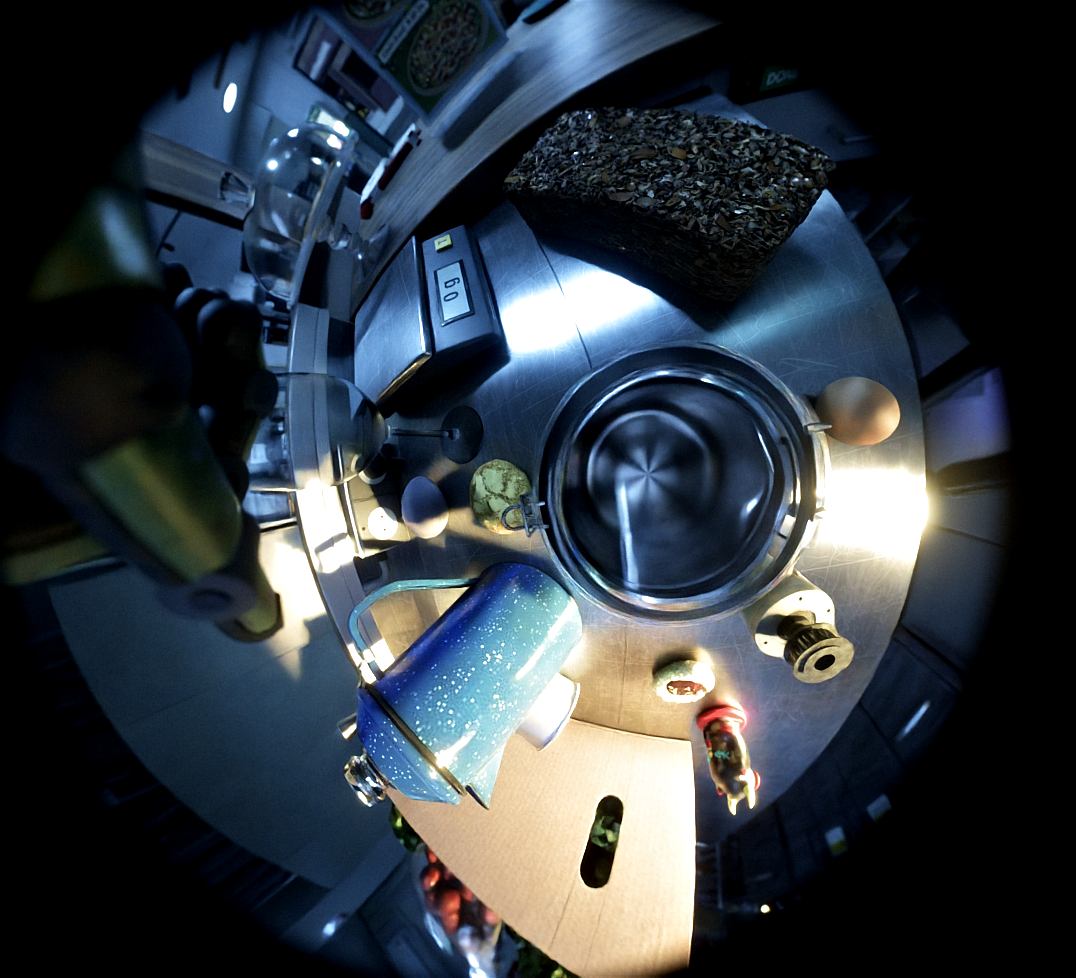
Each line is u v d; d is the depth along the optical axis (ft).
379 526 0.959
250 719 1.125
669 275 0.318
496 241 0.567
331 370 0.967
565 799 0.333
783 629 0.185
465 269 0.557
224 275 4.089
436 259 0.576
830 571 0.187
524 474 0.650
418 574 1.144
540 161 0.257
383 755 0.193
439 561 0.998
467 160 0.381
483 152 0.339
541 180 0.277
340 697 2.312
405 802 0.343
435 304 0.591
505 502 0.668
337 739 1.916
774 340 0.227
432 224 0.603
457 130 0.353
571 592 0.631
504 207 0.510
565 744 0.557
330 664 2.421
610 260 0.395
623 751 0.449
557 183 0.270
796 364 0.208
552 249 0.472
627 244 0.320
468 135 0.339
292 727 1.505
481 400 0.723
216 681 1.020
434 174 0.482
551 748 0.554
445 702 0.292
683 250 0.226
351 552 0.981
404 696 0.288
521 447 0.664
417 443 0.960
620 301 0.418
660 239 0.243
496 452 0.719
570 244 0.438
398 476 1.098
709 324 0.310
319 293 0.814
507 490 0.657
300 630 2.238
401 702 0.275
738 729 0.252
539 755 0.532
